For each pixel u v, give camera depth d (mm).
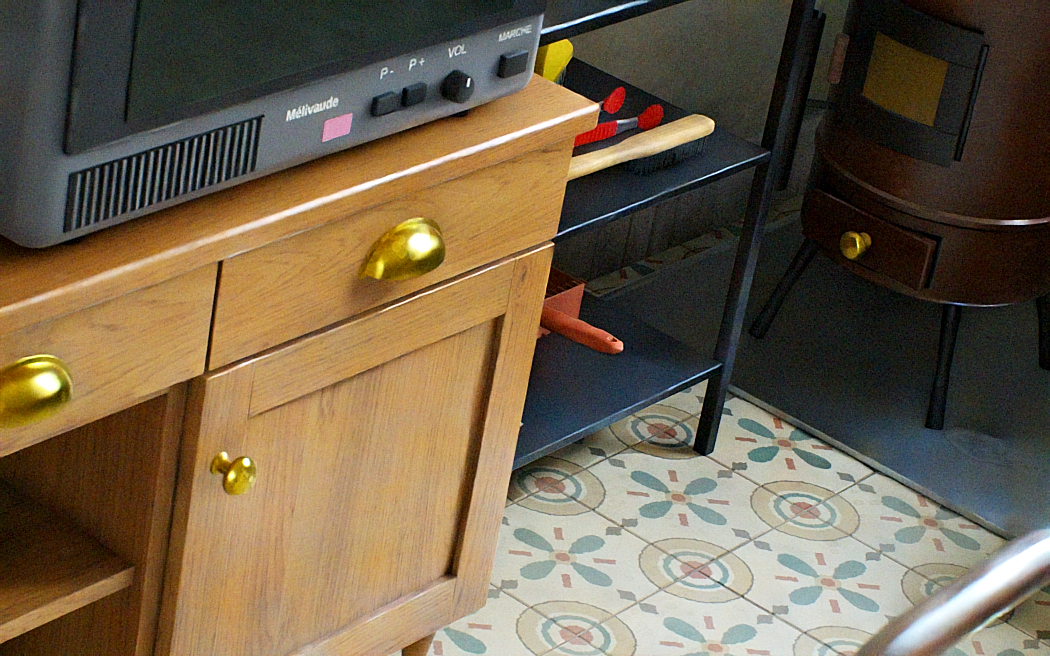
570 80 3248
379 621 2694
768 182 3186
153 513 2395
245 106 2252
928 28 3294
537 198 2598
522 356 2691
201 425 2359
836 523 3259
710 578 3120
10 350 2143
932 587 3173
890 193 3399
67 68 2083
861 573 3175
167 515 2410
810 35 3428
